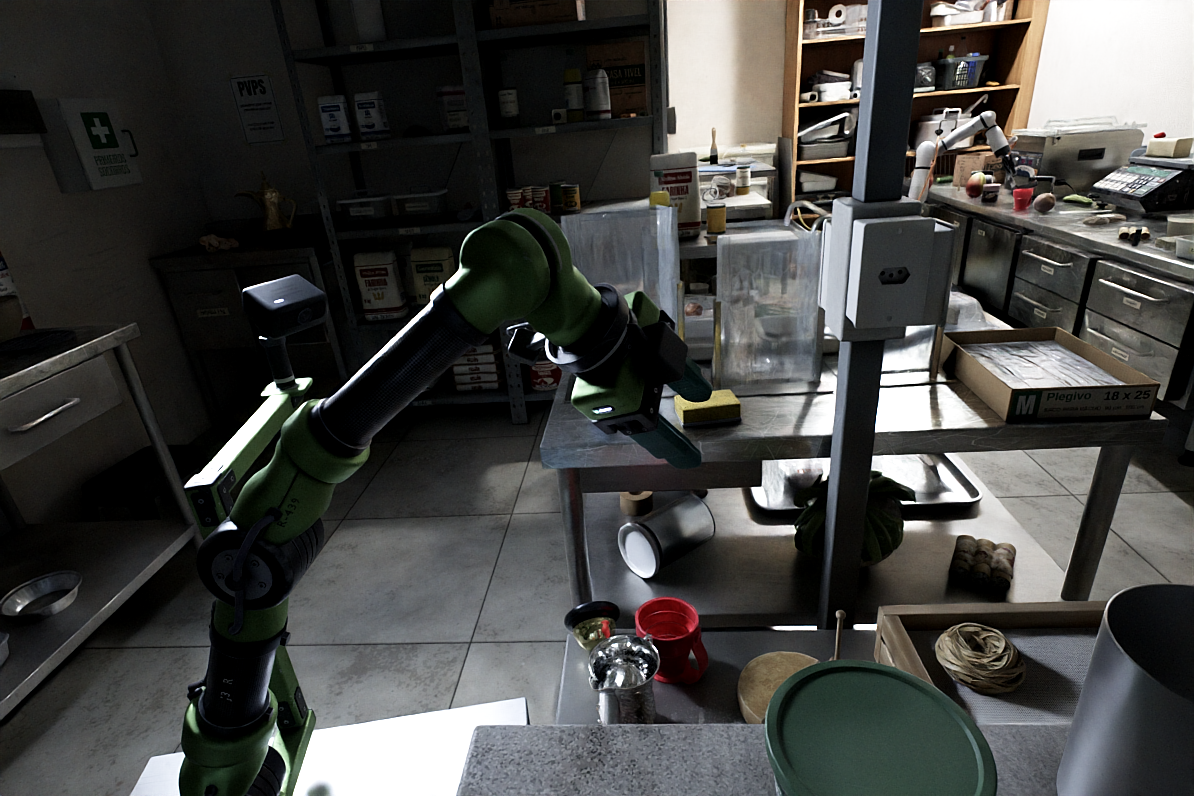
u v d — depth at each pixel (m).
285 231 2.854
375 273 2.962
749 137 5.237
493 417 3.282
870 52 0.710
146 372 2.842
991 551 1.182
